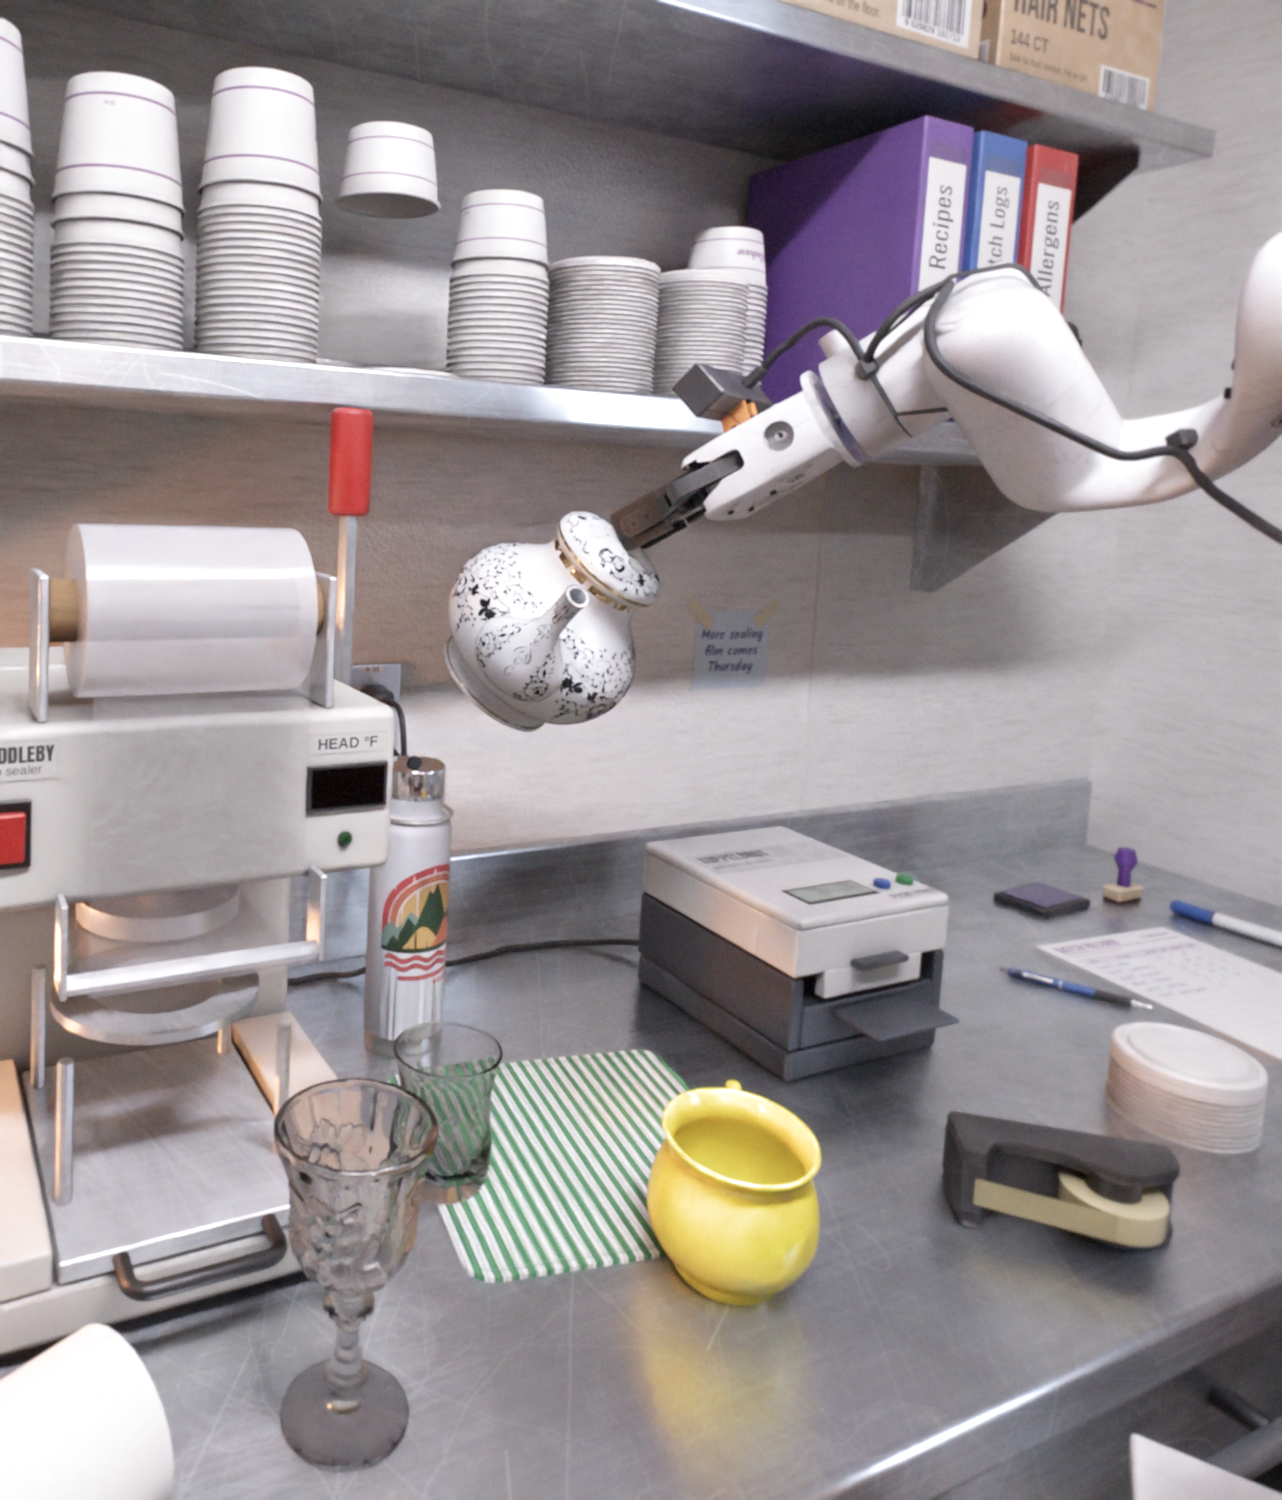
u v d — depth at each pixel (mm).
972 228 1126
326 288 1122
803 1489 571
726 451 757
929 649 1553
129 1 975
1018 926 1356
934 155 1089
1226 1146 890
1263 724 1517
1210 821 1578
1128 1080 934
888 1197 814
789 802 1468
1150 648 1654
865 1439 603
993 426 634
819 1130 897
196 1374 627
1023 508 1387
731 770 1419
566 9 952
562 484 1266
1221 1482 573
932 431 1120
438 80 1133
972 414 637
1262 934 1337
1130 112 1200
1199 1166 870
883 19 1051
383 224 1141
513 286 995
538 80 1121
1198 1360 712
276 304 894
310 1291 695
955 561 1476
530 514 1252
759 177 1290
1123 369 1673
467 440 1208
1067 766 1712
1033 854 1643
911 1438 605
